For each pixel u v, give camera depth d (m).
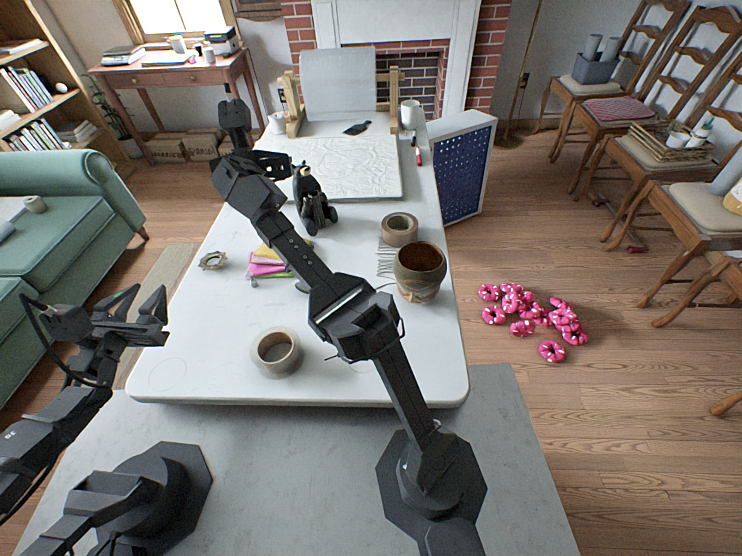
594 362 1.495
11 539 1.163
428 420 0.503
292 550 0.588
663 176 1.684
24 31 2.142
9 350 1.391
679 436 1.277
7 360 1.383
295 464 0.680
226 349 0.770
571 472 1.215
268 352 0.759
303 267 0.470
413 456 0.518
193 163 2.908
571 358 1.513
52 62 2.271
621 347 1.537
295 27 2.243
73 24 2.558
